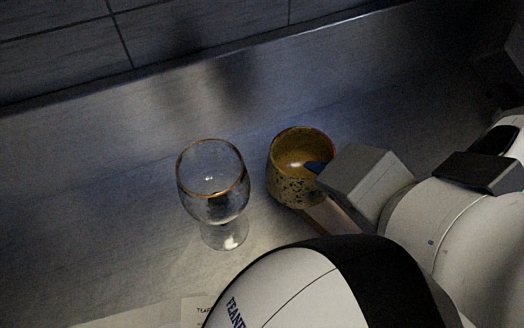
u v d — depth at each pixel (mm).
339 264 108
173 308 443
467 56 651
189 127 526
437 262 188
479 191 198
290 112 587
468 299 173
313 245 122
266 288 113
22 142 437
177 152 561
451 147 558
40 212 517
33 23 358
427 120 587
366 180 255
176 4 398
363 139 570
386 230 233
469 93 615
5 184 480
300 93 559
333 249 117
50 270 473
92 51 404
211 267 469
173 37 428
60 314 443
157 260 476
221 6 420
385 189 259
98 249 486
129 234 496
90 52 404
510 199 184
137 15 391
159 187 534
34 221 510
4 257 484
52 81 415
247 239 488
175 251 482
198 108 502
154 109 474
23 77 398
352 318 93
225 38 457
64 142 461
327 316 95
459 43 611
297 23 480
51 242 493
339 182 276
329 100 601
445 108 599
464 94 614
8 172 466
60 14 361
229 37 458
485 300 164
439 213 201
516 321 145
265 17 454
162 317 437
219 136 568
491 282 162
